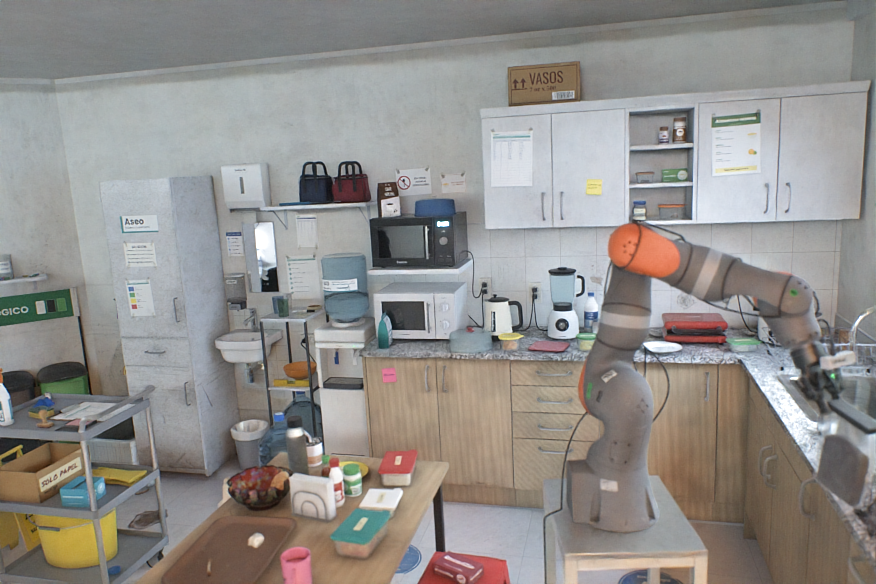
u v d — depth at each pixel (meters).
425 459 3.647
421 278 4.052
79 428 2.711
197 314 4.084
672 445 3.305
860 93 3.046
